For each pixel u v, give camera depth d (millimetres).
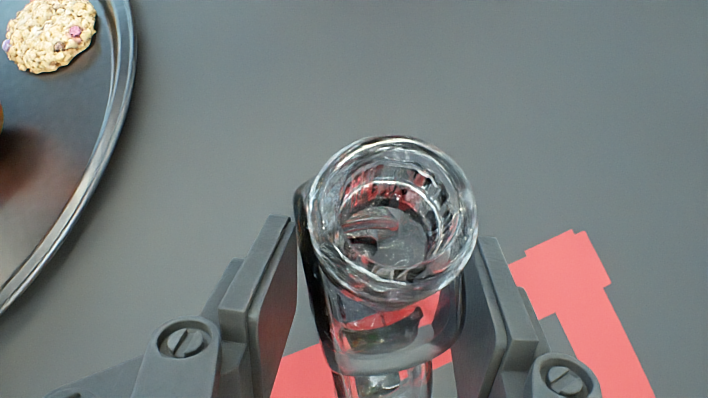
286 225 105
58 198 241
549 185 261
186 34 285
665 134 279
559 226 252
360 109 271
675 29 315
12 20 270
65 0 275
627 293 240
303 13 295
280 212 246
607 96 286
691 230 256
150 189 247
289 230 103
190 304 227
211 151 257
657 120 283
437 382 220
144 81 271
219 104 268
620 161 269
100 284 227
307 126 265
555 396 64
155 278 230
